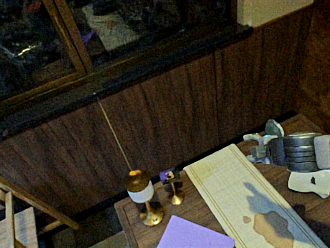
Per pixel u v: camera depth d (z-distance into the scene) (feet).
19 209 5.324
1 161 4.491
